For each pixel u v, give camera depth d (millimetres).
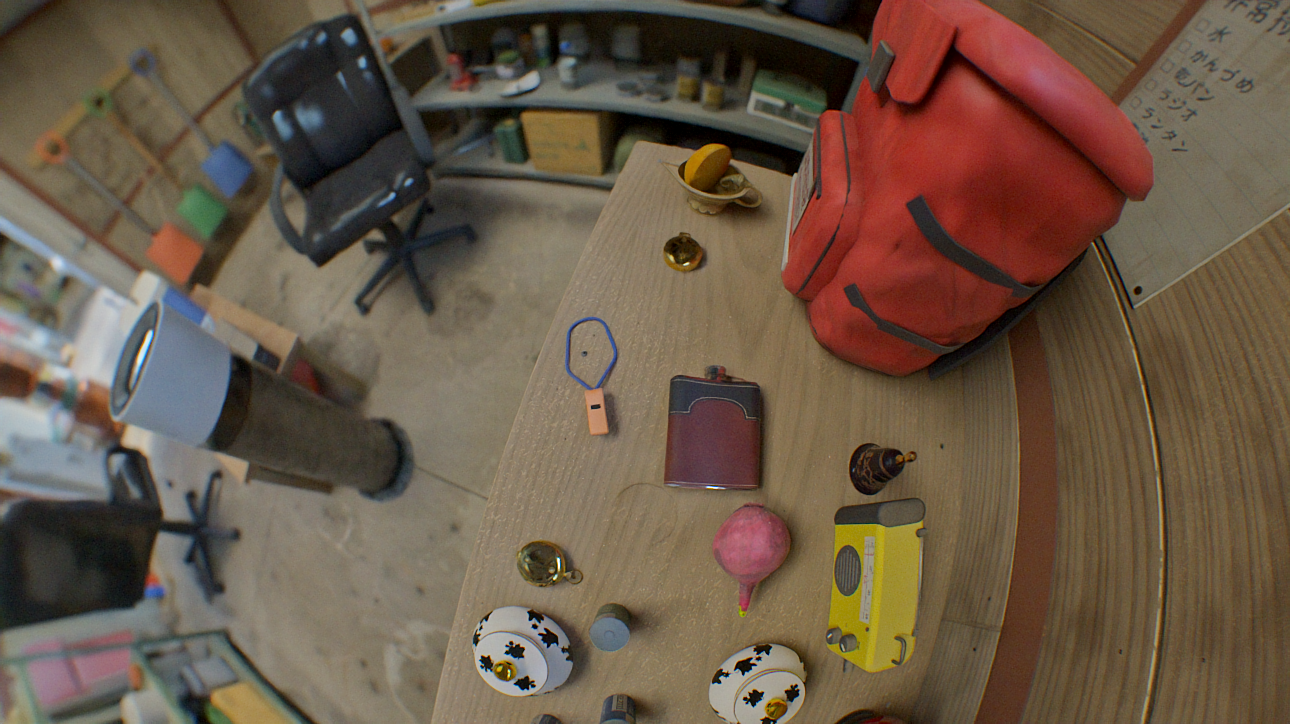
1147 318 121
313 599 896
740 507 336
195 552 809
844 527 330
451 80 1283
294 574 924
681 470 352
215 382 402
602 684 290
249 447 501
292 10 898
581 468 382
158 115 664
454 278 1426
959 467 371
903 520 267
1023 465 264
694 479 353
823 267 339
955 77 128
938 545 334
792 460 384
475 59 1273
